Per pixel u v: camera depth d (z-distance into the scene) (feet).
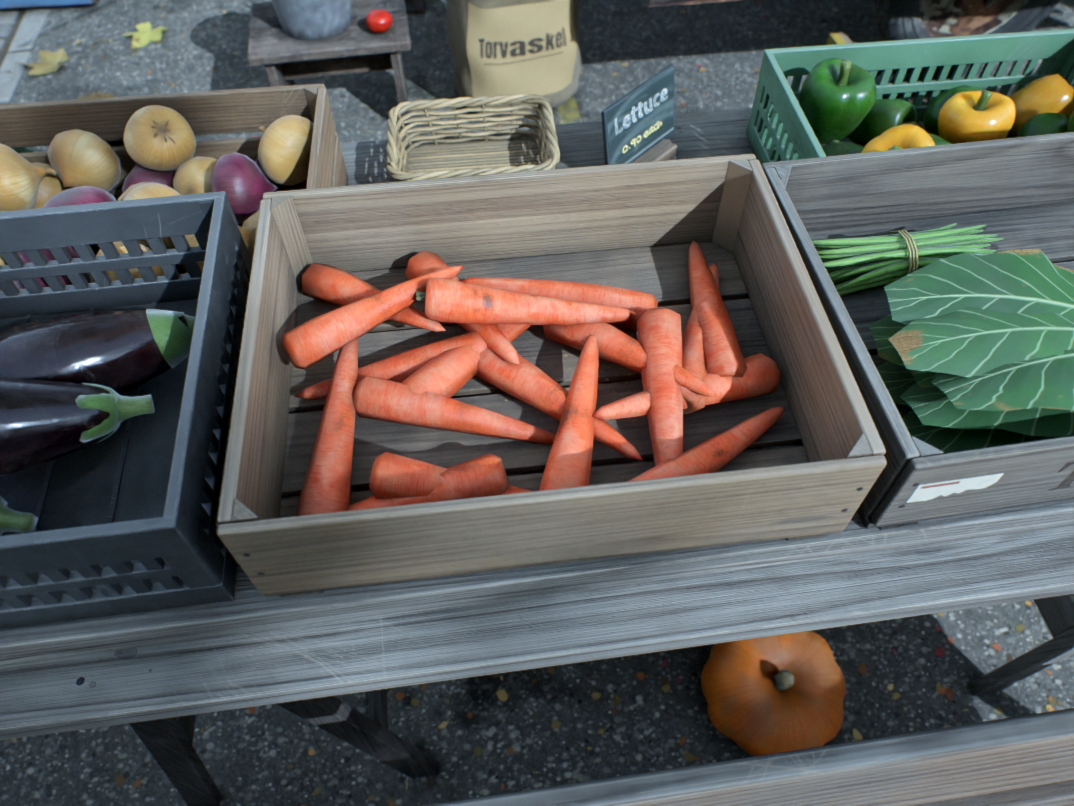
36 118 2.907
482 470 1.769
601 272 2.300
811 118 3.017
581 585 2.013
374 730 3.577
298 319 2.201
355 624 2.168
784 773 1.854
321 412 2.016
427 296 1.934
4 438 1.648
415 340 2.154
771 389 1.986
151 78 8.211
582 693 4.561
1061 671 4.615
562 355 2.120
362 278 2.292
